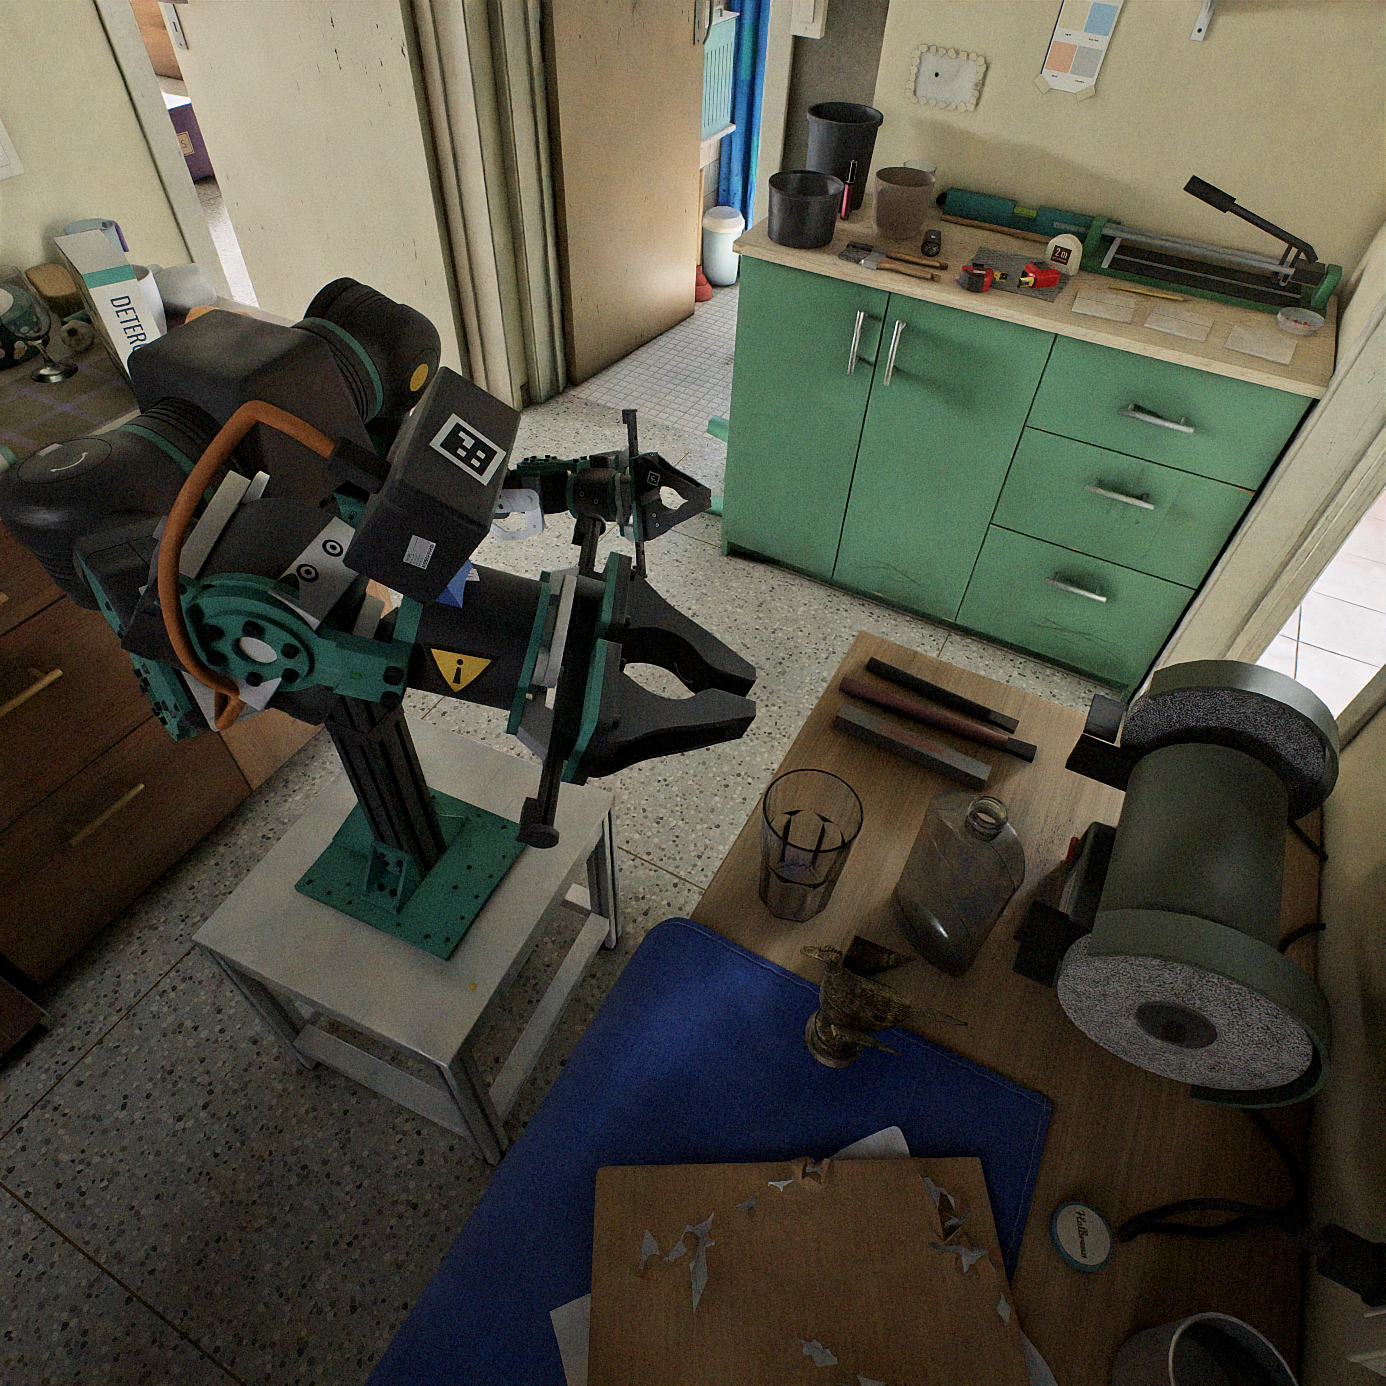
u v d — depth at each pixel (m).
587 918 1.713
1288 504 1.629
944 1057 0.687
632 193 2.877
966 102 1.867
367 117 2.413
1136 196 1.832
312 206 2.703
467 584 0.338
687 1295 0.570
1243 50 1.612
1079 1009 0.624
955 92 1.864
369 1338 1.256
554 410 2.982
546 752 0.335
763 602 2.361
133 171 1.622
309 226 2.761
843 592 2.401
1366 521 2.730
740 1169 0.625
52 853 1.431
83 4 1.458
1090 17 1.682
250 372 0.653
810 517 2.231
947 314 1.743
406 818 1.137
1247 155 1.705
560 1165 0.623
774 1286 0.577
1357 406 1.477
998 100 1.838
